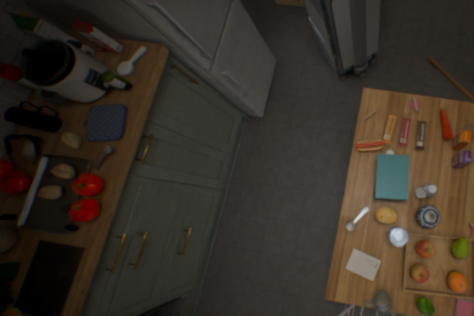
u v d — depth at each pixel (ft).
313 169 6.231
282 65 6.773
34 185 3.192
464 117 3.232
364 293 2.885
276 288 5.753
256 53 5.598
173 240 4.491
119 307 3.668
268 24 7.015
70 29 3.822
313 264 5.824
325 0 4.126
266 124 6.480
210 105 4.898
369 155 3.177
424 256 2.724
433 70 6.621
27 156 3.306
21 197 3.207
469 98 6.452
